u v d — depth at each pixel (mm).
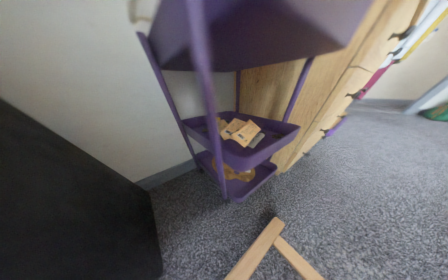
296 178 619
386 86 2308
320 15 105
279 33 123
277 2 77
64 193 204
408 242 359
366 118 1514
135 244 283
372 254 339
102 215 248
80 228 194
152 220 430
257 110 509
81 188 240
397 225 402
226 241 380
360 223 411
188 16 94
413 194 504
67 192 210
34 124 230
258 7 80
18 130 197
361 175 620
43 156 209
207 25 106
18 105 239
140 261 266
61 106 275
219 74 484
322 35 135
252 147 335
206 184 605
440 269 305
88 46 251
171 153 563
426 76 1956
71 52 243
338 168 673
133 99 352
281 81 369
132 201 384
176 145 554
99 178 307
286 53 208
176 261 341
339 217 432
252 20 96
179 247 370
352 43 229
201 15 94
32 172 180
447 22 1650
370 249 347
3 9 184
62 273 145
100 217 240
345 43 180
